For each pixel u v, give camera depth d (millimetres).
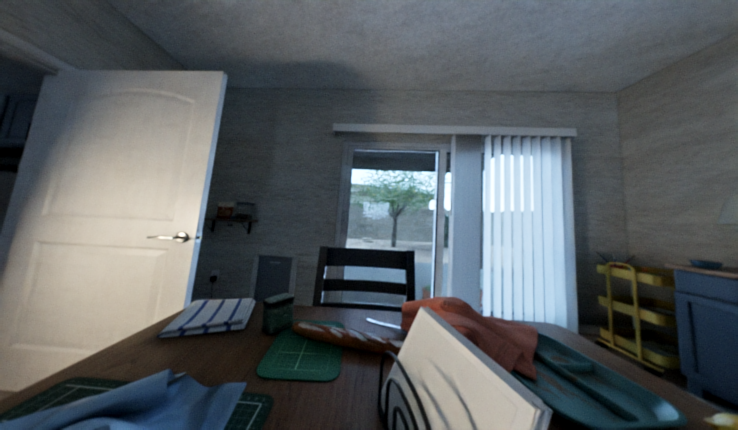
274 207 1892
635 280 1287
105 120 1033
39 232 975
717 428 241
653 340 1390
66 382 285
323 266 818
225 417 225
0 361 911
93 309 922
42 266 958
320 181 1900
